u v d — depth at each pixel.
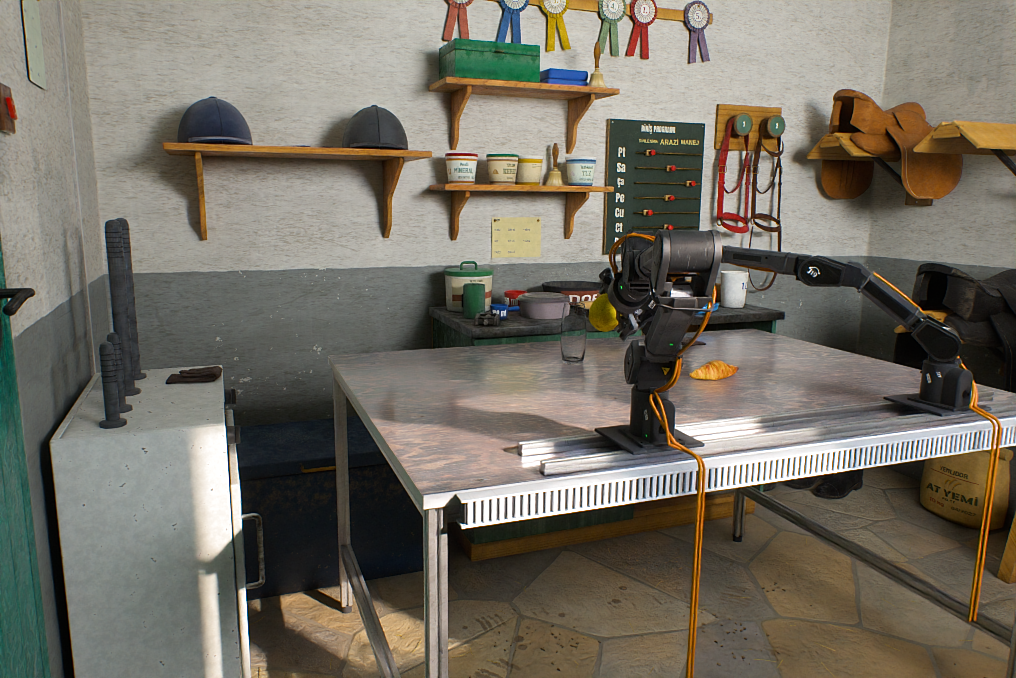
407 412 1.517
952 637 2.077
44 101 1.644
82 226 2.015
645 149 2.925
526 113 2.750
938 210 3.093
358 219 2.601
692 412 1.535
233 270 2.483
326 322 2.622
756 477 1.270
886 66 3.289
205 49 2.341
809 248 3.328
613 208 2.920
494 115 2.709
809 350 2.184
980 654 2.001
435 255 2.721
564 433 1.390
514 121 2.739
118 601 1.482
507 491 1.120
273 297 2.544
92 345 2.004
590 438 1.303
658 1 2.860
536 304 2.467
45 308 1.533
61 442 1.396
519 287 2.861
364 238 2.619
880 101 3.323
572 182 2.716
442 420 1.465
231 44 2.365
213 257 2.454
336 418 2.059
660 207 2.994
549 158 2.813
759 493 2.537
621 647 2.016
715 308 2.674
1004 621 2.159
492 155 2.571
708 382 1.789
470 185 2.514
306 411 2.653
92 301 2.106
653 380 1.256
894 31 3.240
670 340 1.144
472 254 2.771
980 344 2.486
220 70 2.367
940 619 2.166
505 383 1.763
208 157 2.398
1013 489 2.862
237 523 1.540
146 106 2.311
